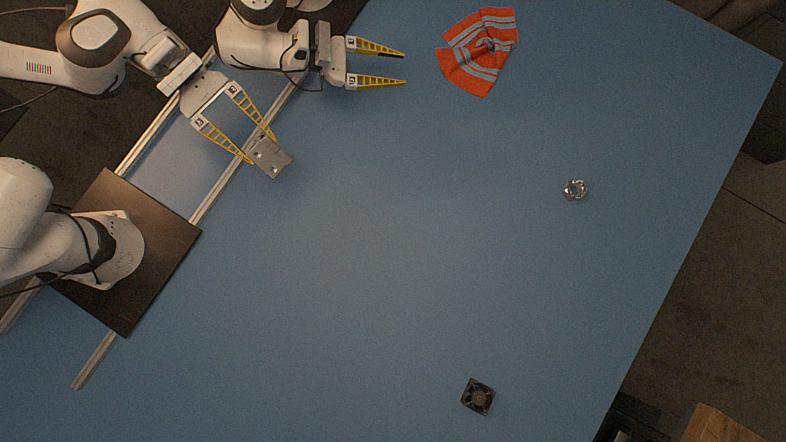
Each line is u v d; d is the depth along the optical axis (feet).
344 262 3.340
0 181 2.086
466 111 3.565
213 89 2.682
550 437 3.117
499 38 3.613
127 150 6.164
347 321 3.260
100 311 3.186
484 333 3.247
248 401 3.157
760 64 3.645
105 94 2.680
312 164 3.481
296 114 3.557
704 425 2.780
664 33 3.695
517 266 3.337
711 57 3.656
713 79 3.620
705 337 5.716
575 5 3.742
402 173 3.469
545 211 3.415
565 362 3.210
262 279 3.316
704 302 5.797
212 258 3.344
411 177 3.463
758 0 3.988
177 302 3.283
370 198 3.431
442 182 3.456
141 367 3.198
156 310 3.272
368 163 3.483
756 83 3.614
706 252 5.918
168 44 2.390
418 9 3.732
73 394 3.164
